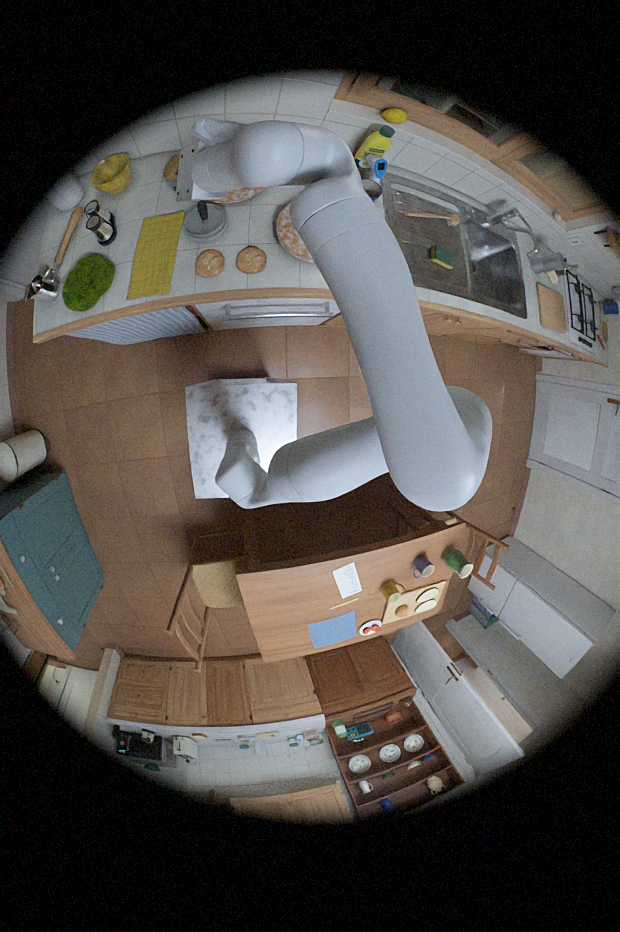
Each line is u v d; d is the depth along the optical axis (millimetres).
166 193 483
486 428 211
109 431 1388
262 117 371
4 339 842
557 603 1572
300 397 1690
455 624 2875
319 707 1582
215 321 1106
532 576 2013
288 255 659
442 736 1408
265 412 812
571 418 1905
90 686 1521
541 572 2022
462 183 644
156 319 844
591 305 1127
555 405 2087
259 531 1849
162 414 1476
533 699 1429
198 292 624
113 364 1295
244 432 751
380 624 1364
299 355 1619
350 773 1174
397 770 1145
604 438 1532
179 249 565
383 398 200
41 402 1155
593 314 1089
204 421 767
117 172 373
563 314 1013
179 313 837
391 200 668
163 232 529
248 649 2162
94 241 458
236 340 1492
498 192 624
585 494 1756
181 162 212
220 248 601
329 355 1667
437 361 1885
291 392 817
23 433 1039
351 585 1215
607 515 1481
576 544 1811
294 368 1632
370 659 2176
